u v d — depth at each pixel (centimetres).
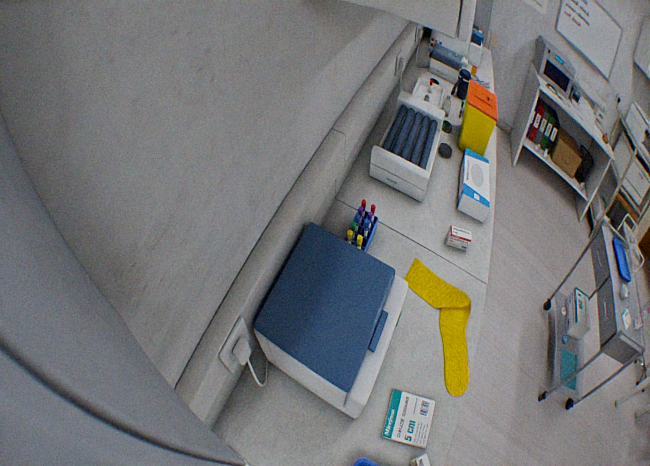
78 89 17.4
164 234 37.5
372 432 64.5
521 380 144.0
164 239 37.8
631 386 102.2
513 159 242.6
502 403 139.2
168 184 35.6
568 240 198.0
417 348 74.9
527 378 143.7
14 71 8.6
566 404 123.1
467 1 31.1
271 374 72.7
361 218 89.2
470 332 75.7
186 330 48.5
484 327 167.1
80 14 13.8
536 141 223.8
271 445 63.2
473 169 98.9
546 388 136.1
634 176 118.4
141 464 6.4
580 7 118.0
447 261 88.0
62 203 19.2
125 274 31.6
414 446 61.5
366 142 115.5
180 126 34.3
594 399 116.3
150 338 39.2
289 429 65.5
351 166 107.6
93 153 22.1
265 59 46.1
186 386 48.3
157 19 23.8
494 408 138.8
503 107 260.1
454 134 120.2
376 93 98.4
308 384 65.7
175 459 9.7
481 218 94.4
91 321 12.7
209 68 35.3
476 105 96.9
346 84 83.5
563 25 147.1
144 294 36.1
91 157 22.0
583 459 95.1
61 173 18.3
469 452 127.9
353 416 64.3
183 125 34.8
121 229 29.3
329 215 97.7
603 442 92.6
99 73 19.3
